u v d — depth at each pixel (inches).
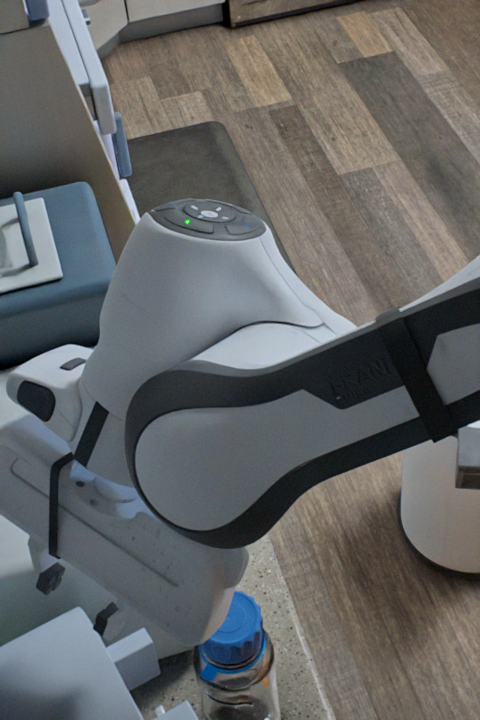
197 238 26.12
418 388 21.24
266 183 122.61
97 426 28.38
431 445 78.02
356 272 111.26
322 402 22.13
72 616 35.13
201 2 142.62
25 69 45.24
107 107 48.84
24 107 46.29
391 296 108.43
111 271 43.24
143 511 29.94
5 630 38.66
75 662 33.48
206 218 26.94
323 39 142.85
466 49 138.53
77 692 32.91
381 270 111.18
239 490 22.95
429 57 137.91
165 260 26.37
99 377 28.31
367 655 81.87
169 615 30.24
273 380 22.53
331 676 80.93
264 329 26.16
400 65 137.16
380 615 84.10
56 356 31.02
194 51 143.27
